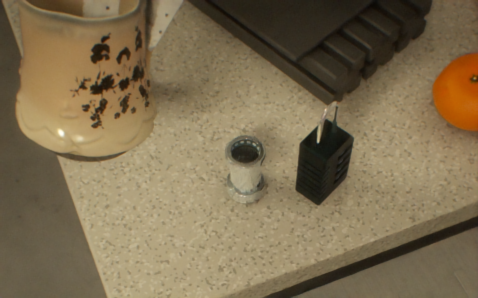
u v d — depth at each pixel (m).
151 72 0.641
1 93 1.752
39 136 0.407
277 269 0.551
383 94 0.636
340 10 0.618
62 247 1.556
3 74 1.780
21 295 1.500
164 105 0.623
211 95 0.630
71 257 1.545
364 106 0.629
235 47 0.657
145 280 0.544
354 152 0.605
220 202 0.578
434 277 0.551
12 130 1.700
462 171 0.599
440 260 0.558
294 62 0.629
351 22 0.620
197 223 0.568
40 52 0.375
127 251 0.555
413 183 0.592
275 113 0.622
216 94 0.631
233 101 0.628
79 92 0.387
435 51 0.662
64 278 1.521
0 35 1.841
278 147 0.605
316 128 0.535
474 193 0.589
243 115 0.621
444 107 0.597
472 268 0.556
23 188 1.624
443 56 0.659
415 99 0.634
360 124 0.619
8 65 1.794
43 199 1.612
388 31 0.616
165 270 0.548
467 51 0.663
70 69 0.377
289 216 0.574
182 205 0.576
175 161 0.596
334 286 0.545
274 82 0.639
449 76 0.591
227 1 0.620
